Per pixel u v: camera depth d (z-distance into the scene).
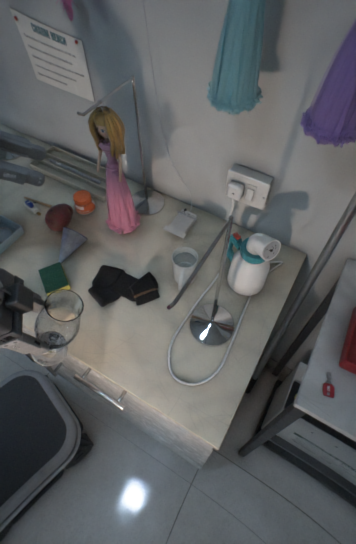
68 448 1.206
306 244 0.930
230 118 0.771
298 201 0.840
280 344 1.415
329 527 1.300
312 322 1.130
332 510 1.325
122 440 1.438
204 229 1.001
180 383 0.744
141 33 0.736
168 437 1.090
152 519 1.293
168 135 0.903
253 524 1.291
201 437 0.684
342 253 0.888
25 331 1.013
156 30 0.714
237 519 1.297
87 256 0.938
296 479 1.369
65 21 0.819
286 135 0.731
